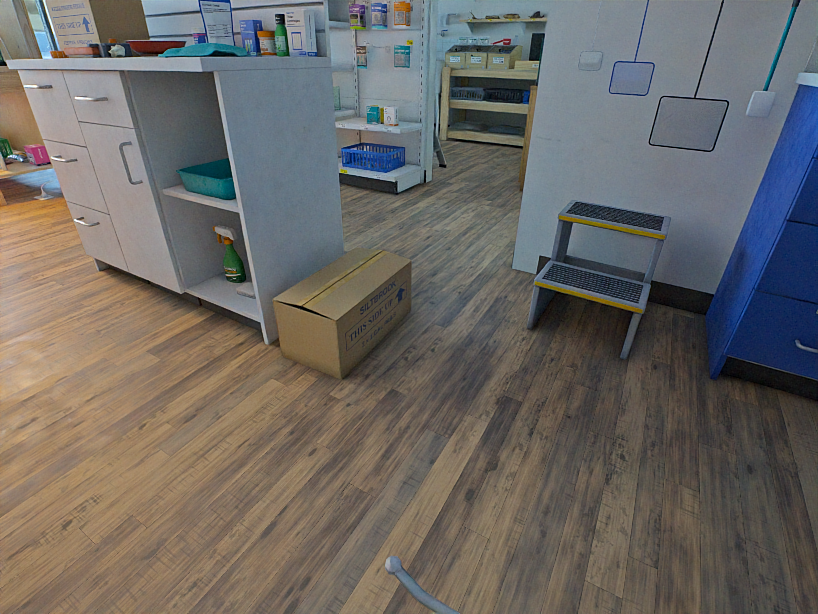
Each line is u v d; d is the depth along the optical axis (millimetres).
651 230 1408
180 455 1076
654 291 1769
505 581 827
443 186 3325
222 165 1521
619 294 1406
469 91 4839
